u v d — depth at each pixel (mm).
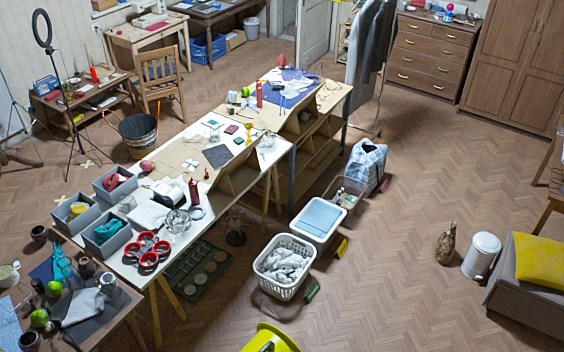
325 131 3564
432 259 3098
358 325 2665
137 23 4551
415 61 4810
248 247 3147
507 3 3814
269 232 3270
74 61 4333
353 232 3294
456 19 4392
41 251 2123
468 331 2635
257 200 3545
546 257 2461
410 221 3400
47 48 3089
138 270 2062
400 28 4693
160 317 2664
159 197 2413
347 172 3559
